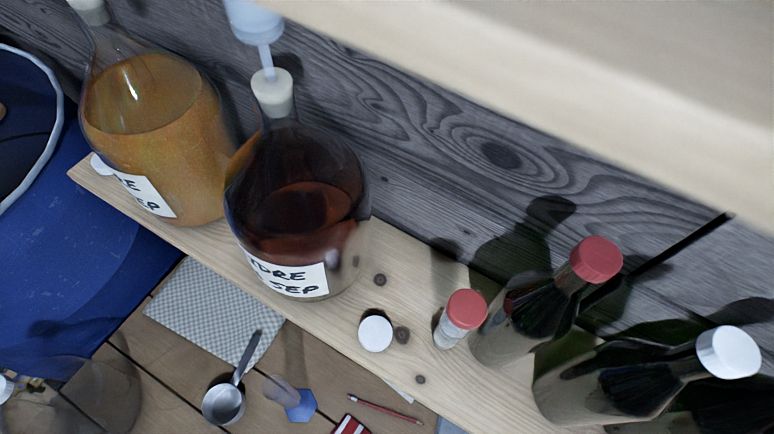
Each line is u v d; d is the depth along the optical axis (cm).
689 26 8.8
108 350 87.8
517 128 35.1
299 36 40.6
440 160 44.0
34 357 87.6
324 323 52.5
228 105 59.7
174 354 88.2
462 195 49.1
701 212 31.7
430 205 51.6
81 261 78.6
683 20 8.9
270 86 30.0
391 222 60.8
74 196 73.1
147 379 85.3
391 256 57.9
